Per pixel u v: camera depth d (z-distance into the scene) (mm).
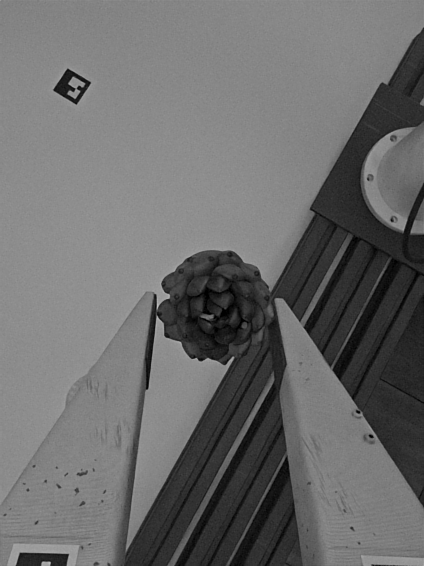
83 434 165
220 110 610
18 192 583
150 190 594
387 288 564
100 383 184
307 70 623
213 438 539
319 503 151
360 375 557
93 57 605
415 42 602
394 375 1474
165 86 608
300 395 186
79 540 137
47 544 135
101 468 155
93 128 596
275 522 528
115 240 585
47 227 581
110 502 147
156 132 601
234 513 533
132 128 600
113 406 176
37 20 604
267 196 604
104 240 584
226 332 216
